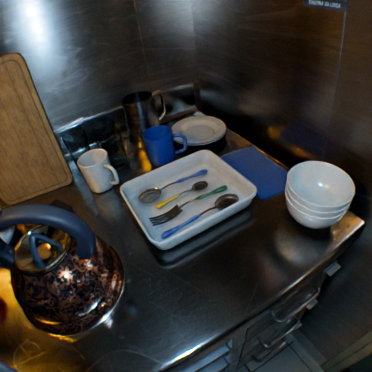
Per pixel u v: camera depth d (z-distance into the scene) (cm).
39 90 67.7
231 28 65.6
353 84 43.2
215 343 37.4
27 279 35.6
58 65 66.8
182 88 89.6
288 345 105.9
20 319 41.4
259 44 60.0
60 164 66.4
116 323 40.5
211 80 86.2
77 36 65.0
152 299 43.5
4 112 52.6
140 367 34.6
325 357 89.7
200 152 67.8
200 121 84.6
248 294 42.2
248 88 71.7
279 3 48.5
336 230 49.2
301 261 45.4
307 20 45.0
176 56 83.6
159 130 72.6
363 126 45.1
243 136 84.4
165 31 76.8
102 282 40.7
